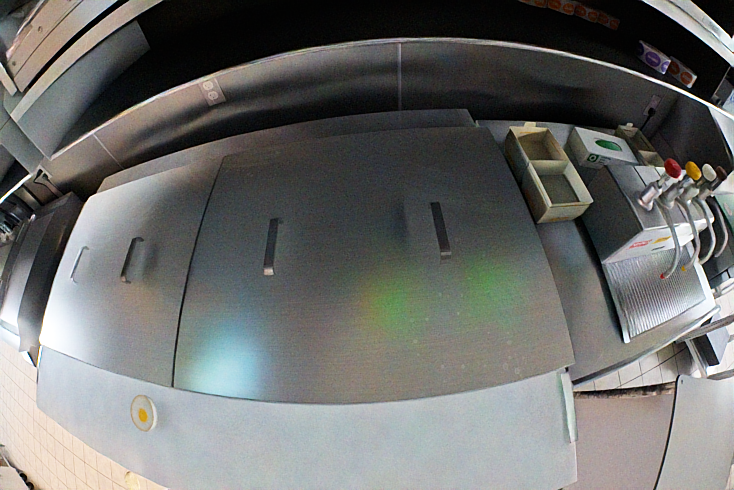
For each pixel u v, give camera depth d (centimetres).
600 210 50.6
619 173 45.1
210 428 35.8
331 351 39.9
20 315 44.4
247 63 24.2
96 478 72.6
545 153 64.5
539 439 31.9
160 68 31.6
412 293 43.9
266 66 64.8
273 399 36.2
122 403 36.4
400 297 43.7
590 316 46.6
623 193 42.8
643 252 48.4
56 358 39.7
